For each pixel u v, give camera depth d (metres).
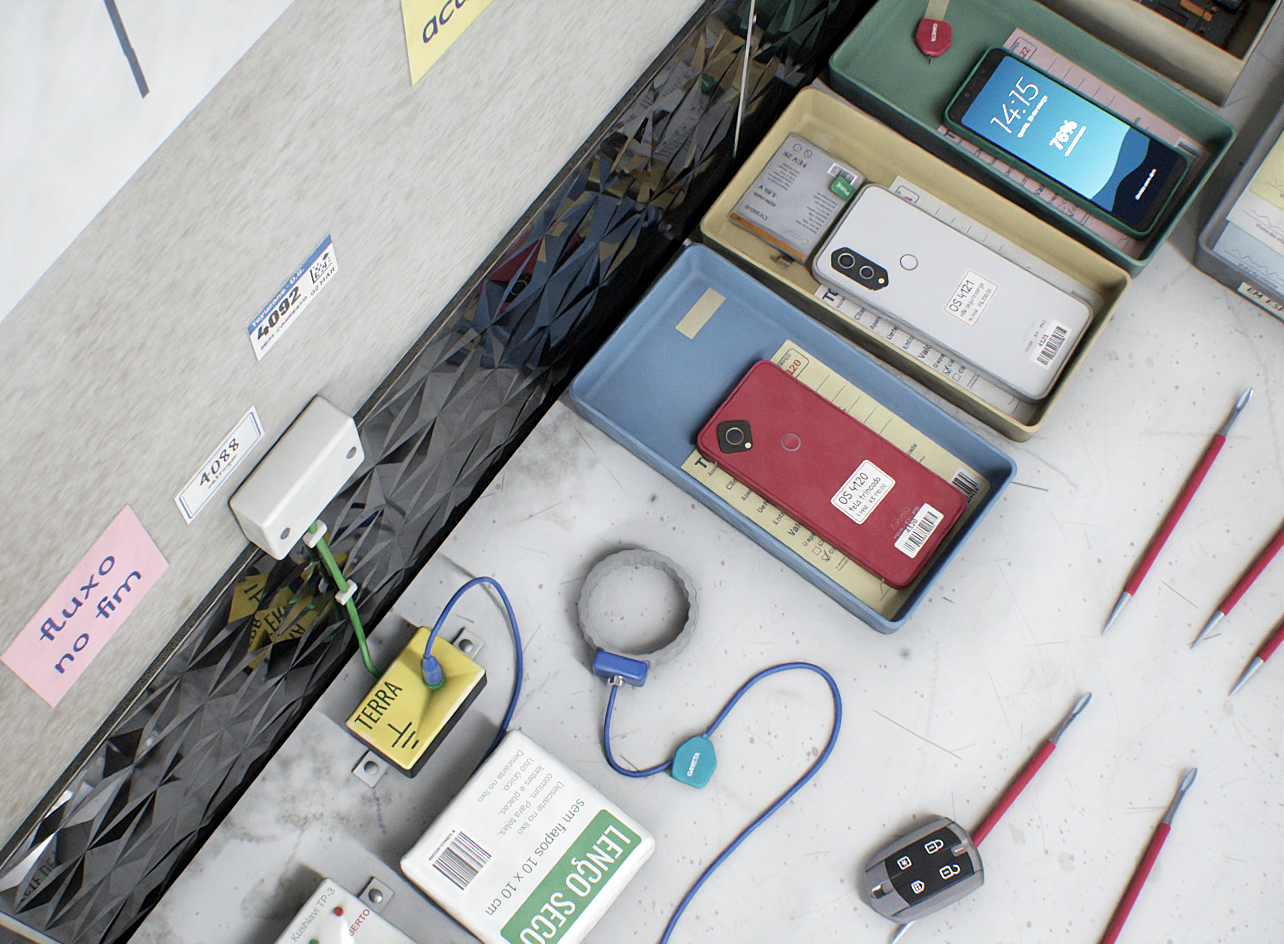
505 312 0.983
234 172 0.660
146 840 0.980
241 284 0.717
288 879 1.052
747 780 1.071
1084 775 1.072
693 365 1.151
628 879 1.028
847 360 1.137
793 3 1.095
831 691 1.088
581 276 1.057
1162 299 1.172
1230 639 1.098
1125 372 1.155
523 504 1.126
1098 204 1.179
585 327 1.118
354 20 0.668
